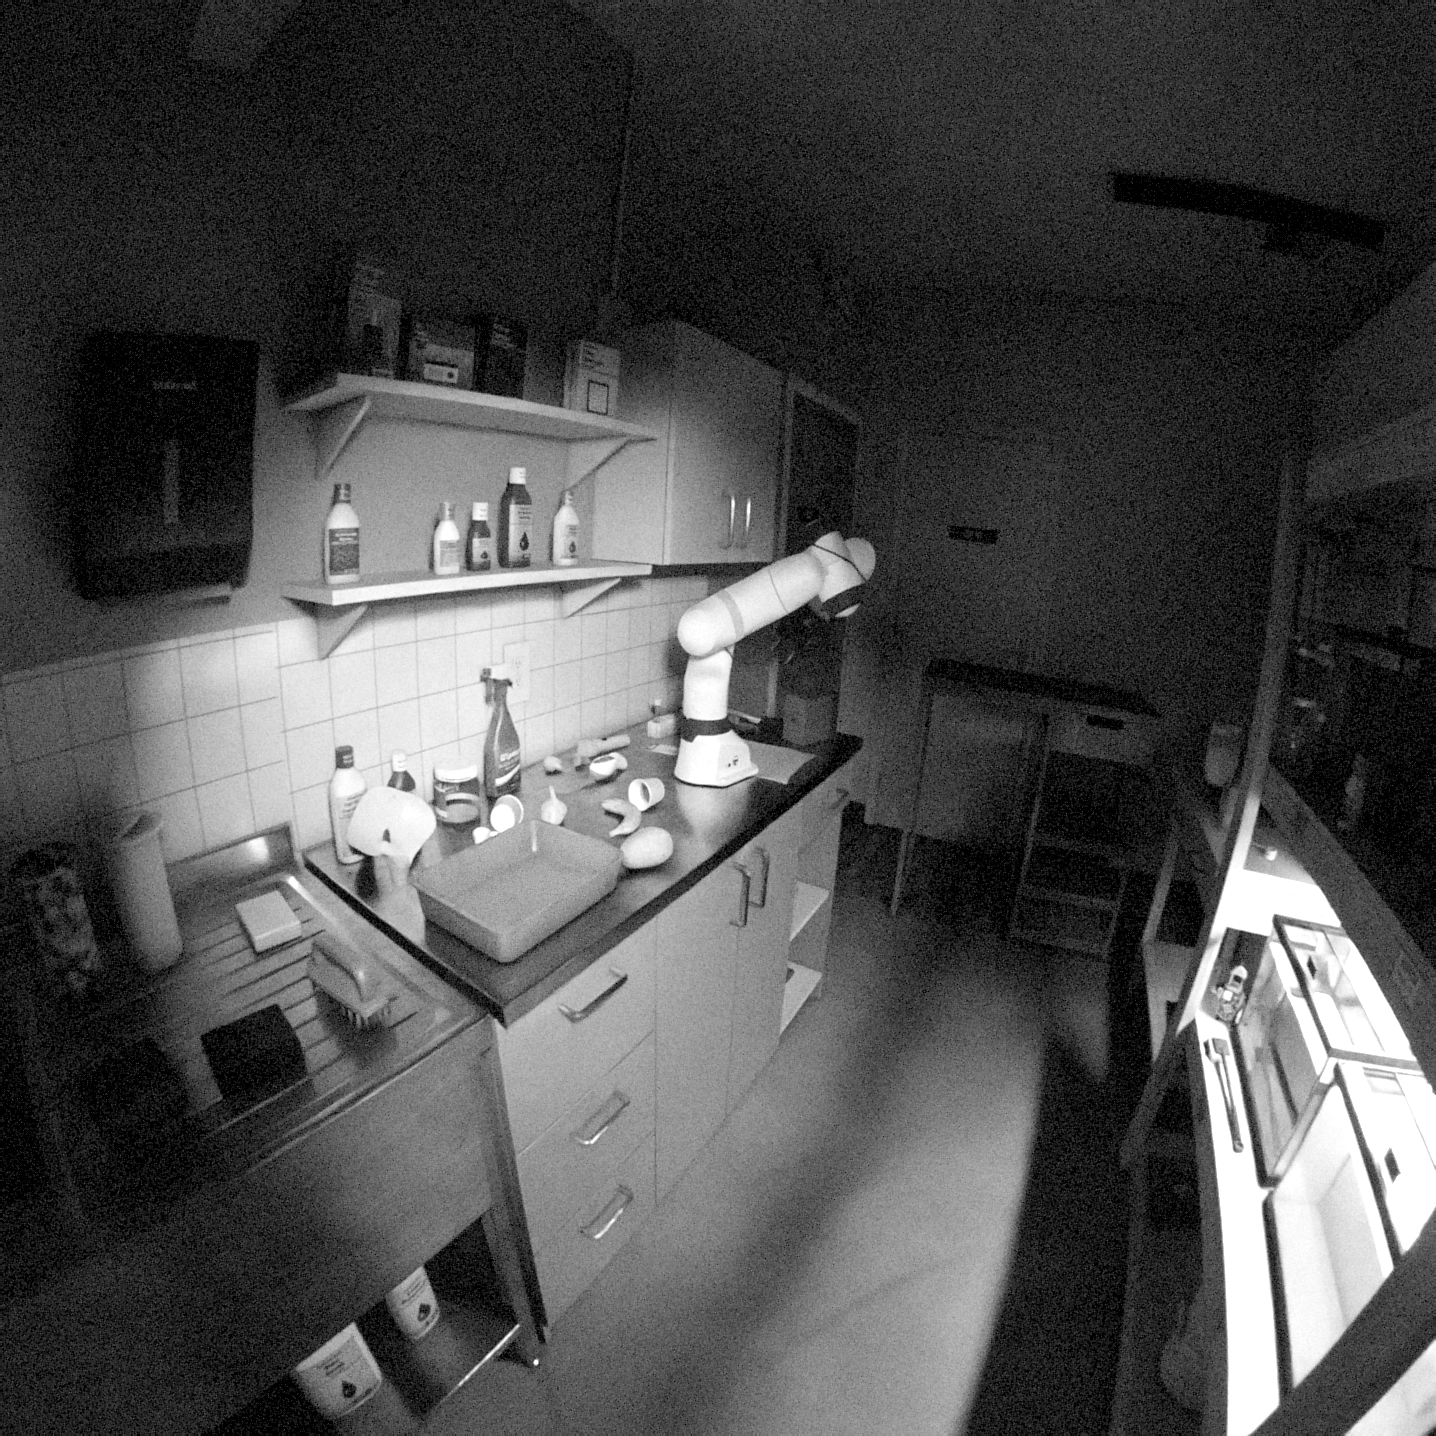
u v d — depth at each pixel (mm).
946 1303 1174
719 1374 1029
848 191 2221
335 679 1132
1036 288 2821
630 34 1336
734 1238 1371
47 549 608
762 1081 1908
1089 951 2523
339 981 746
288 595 983
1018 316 2909
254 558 944
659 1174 1346
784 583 1482
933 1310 1160
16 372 499
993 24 1126
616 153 1495
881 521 3502
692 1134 1471
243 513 810
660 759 1772
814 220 2527
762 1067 1835
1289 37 726
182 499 716
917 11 1147
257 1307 466
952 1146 1644
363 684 1192
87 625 688
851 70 1450
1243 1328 578
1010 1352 1027
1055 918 2715
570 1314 1130
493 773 1428
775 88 1586
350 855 1088
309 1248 540
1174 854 2110
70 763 680
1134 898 2991
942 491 3304
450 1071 734
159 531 693
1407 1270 268
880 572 3556
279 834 1042
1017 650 3245
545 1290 995
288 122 758
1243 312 2273
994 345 3006
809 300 2678
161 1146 461
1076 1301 1116
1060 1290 1154
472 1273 1018
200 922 841
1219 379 2442
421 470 1231
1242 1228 751
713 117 1774
